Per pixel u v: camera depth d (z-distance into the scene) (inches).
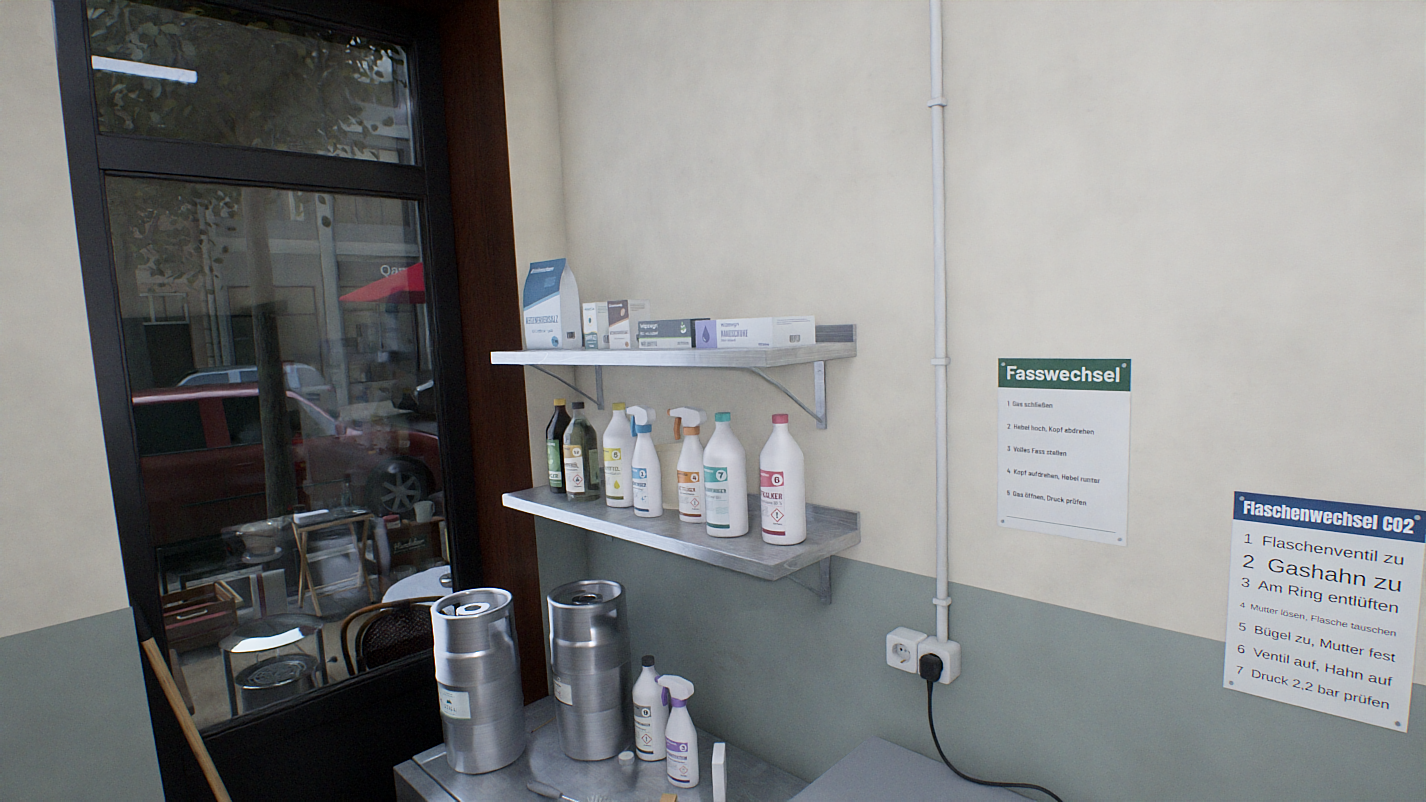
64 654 52.24
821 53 55.89
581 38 75.96
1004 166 47.27
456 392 87.31
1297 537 38.48
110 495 53.90
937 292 50.74
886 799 50.23
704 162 65.80
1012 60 46.07
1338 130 35.36
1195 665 42.72
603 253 77.51
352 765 81.16
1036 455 47.99
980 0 46.99
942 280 50.56
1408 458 34.96
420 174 82.77
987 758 52.99
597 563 85.02
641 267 73.50
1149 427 43.10
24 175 49.35
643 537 60.60
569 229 81.26
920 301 52.62
